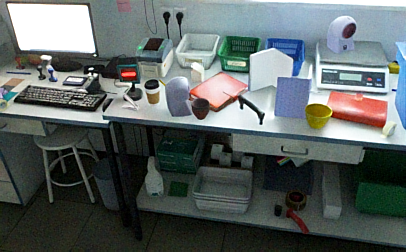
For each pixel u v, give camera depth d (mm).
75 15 1996
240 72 1900
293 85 1504
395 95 1698
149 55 1838
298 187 2115
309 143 1527
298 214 1969
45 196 2456
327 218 1943
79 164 2241
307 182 2066
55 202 2413
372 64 1728
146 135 2625
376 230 1876
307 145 1534
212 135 2508
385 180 2076
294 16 1956
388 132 1456
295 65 1810
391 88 1744
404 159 1991
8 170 2216
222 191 2048
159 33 2164
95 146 2786
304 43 1934
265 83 1775
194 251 2097
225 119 1594
